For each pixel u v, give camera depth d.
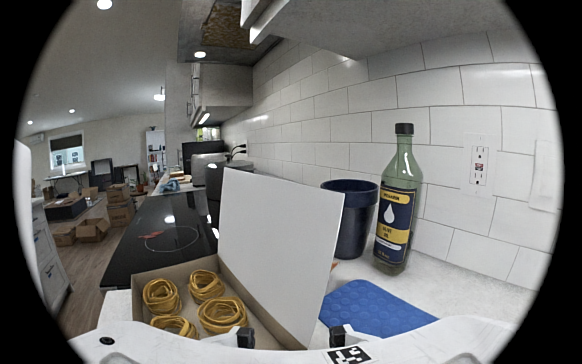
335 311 0.236
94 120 4.330
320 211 0.153
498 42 0.147
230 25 0.590
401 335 0.065
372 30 0.290
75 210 2.380
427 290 0.240
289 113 0.776
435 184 0.326
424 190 0.349
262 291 0.206
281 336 0.180
